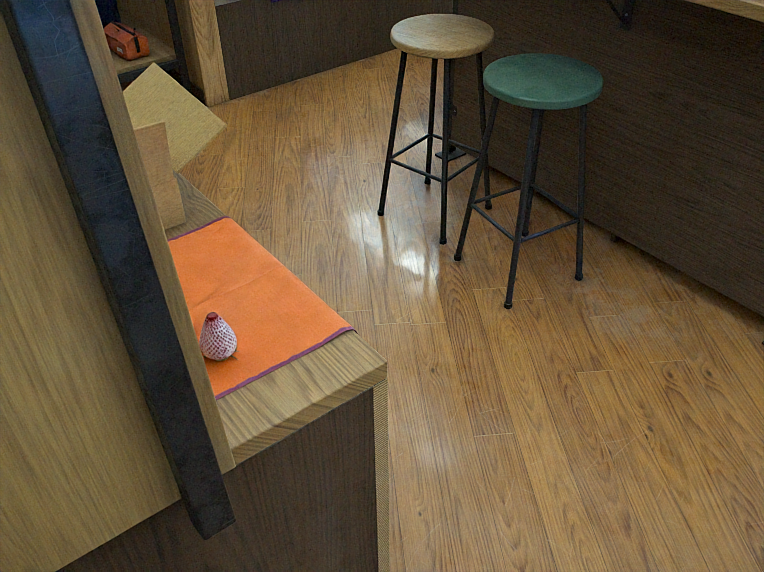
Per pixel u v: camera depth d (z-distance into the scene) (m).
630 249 2.267
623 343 1.939
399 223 2.402
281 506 0.711
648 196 2.068
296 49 3.250
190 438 0.518
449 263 2.227
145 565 0.625
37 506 0.495
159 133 0.792
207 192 2.575
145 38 2.967
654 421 1.728
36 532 0.502
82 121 0.392
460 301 2.085
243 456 0.634
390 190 2.564
